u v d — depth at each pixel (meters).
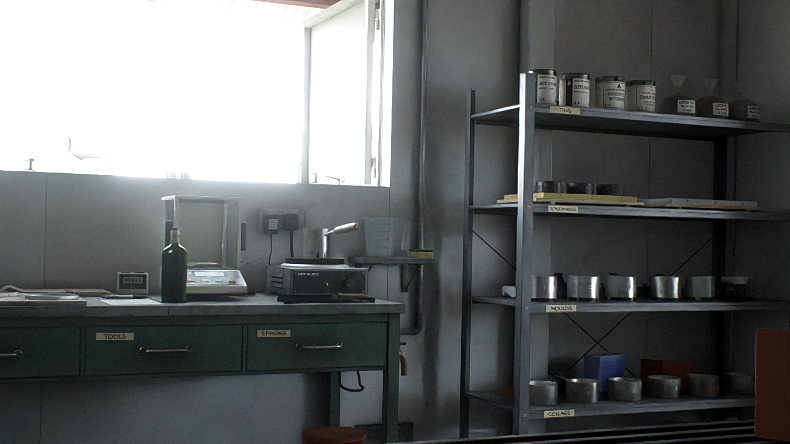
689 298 3.778
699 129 3.921
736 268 4.212
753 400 3.721
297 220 3.493
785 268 3.957
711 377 3.814
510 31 3.917
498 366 3.889
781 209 3.985
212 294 3.005
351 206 3.652
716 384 3.738
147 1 4.331
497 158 3.892
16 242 3.200
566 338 4.012
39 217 3.228
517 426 3.330
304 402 3.577
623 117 3.497
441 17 3.799
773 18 4.051
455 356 3.816
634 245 4.145
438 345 3.788
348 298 3.034
